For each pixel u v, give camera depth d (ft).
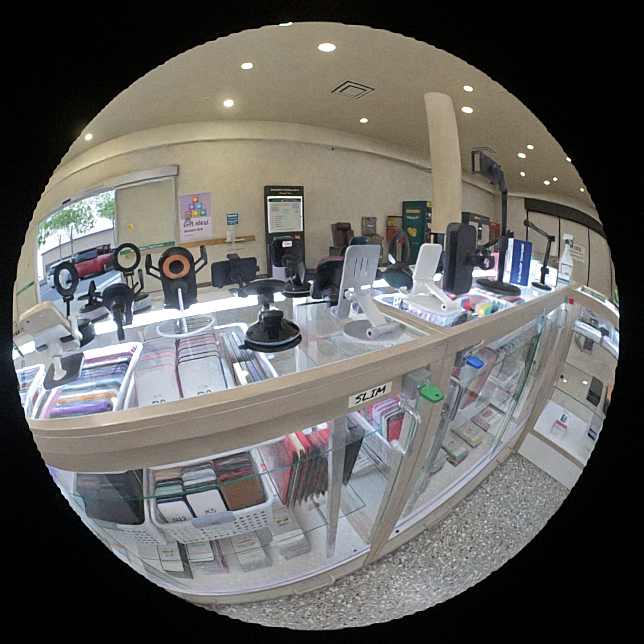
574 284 2.811
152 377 1.196
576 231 16.566
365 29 3.290
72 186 9.082
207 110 10.274
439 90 7.645
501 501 2.648
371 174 18.389
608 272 12.309
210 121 11.862
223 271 1.727
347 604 1.623
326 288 1.493
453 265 1.635
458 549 2.122
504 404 3.519
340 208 18.305
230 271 1.751
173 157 12.154
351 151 17.011
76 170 8.473
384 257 21.534
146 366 1.237
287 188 15.508
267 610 1.481
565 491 1.910
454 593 1.243
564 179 11.594
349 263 1.056
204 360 1.329
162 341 1.523
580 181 8.112
